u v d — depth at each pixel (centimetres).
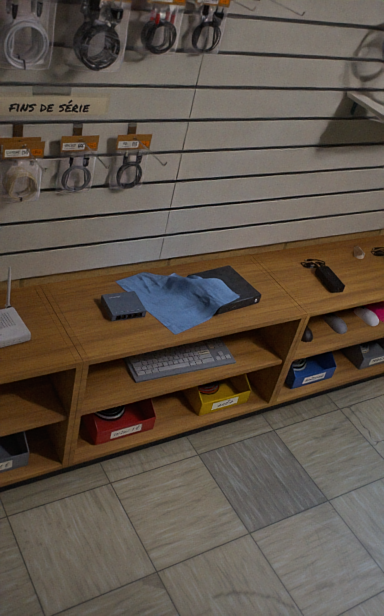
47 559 188.9
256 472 231.0
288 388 256.3
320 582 202.1
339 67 210.0
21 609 176.2
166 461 226.2
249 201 228.0
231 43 184.3
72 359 181.1
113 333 193.4
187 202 212.0
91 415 212.5
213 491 220.5
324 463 241.3
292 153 222.6
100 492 210.5
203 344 229.5
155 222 210.3
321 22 197.3
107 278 214.2
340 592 200.9
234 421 248.0
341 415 263.7
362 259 261.3
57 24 156.8
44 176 179.9
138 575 191.0
